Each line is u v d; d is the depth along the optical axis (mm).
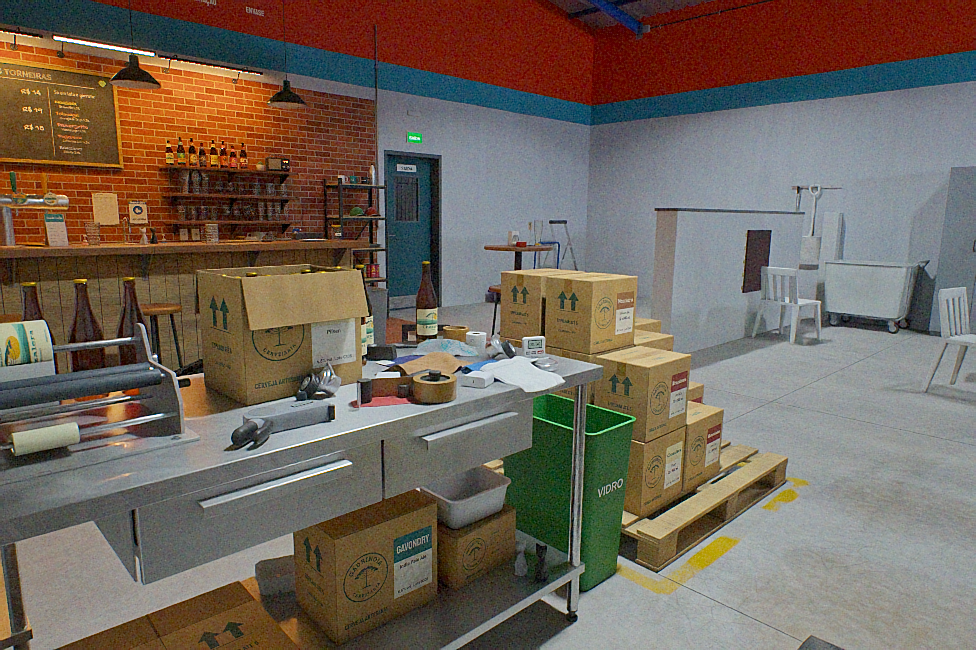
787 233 7476
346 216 7416
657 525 2424
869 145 7853
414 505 1764
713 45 9138
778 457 3131
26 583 2237
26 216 5608
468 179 9110
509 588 1899
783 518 2792
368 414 1430
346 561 1615
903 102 7547
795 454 3554
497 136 9389
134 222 6202
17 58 5418
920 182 7513
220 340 1543
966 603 2187
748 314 7029
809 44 8219
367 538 1649
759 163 8851
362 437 1342
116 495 1023
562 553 2100
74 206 5846
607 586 2261
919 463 3444
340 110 7573
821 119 8215
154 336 3676
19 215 5573
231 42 6609
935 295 7179
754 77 8770
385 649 1626
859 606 2162
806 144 8380
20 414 1219
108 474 1087
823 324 7978
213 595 1781
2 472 1070
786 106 8508
